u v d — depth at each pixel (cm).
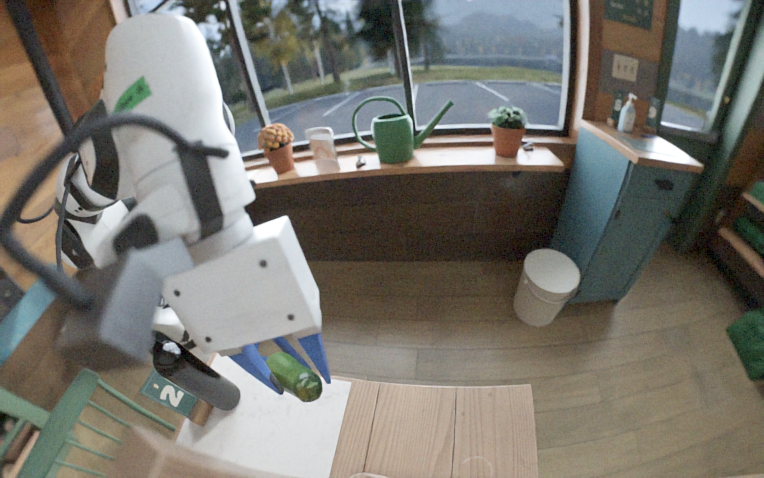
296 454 37.7
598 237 89.0
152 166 11.8
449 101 95.9
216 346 18.7
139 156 11.7
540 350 109.8
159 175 12.1
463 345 123.5
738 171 63.8
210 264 16.3
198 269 16.2
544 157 97.8
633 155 60.3
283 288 17.9
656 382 70.7
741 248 64.2
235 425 42.6
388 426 40.9
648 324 95.6
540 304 109.7
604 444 62.8
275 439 40.2
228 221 16.4
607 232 83.0
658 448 48.0
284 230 19.0
